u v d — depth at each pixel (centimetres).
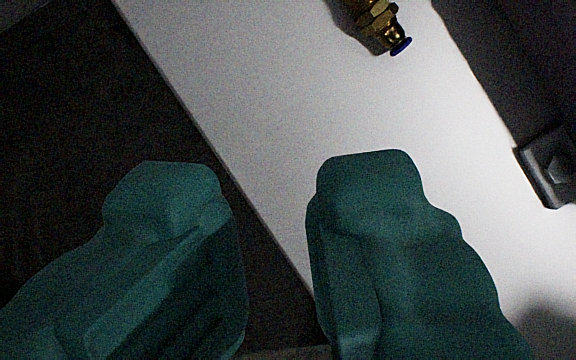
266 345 124.2
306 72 30.4
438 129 31.5
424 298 9.7
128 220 11.8
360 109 30.9
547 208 32.7
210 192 12.3
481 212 32.2
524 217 32.6
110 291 10.4
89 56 115.4
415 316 9.3
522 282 32.8
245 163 30.3
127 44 116.2
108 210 11.9
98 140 116.7
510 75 31.9
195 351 11.8
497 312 9.3
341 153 30.9
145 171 12.2
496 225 32.4
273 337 124.3
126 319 10.2
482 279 9.9
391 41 29.6
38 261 116.7
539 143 31.9
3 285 116.1
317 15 30.2
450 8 31.2
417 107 31.3
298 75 30.3
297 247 30.9
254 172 30.3
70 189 116.6
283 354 124.9
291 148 30.5
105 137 116.8
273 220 30.7
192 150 119.4
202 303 12.1
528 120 32.2
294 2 30.0
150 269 10.8
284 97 30.3
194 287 11.7
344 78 30.7
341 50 30.5
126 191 11.9
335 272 10.1
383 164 11.4
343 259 10.4
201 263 12.0
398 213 11.0
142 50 116.7
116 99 116.6
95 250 11.9
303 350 125.4
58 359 9.7
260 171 30.4
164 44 29.3
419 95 31.3
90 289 10.6
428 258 10.4
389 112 31.1
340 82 30.6
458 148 31.8
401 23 30.9
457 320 9.1
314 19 30.2
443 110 31.5
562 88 30.3
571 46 27.8
